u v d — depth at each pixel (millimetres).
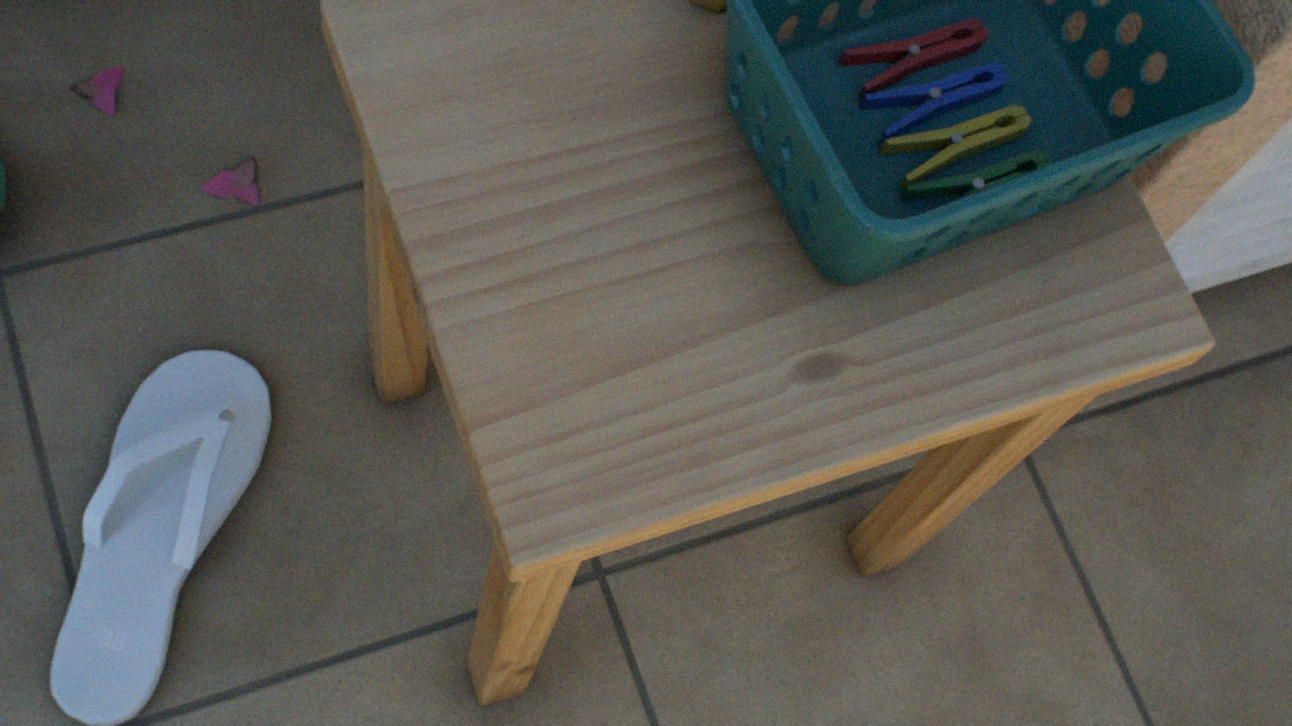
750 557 1076
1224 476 1155
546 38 713
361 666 1009
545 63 708
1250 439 1170
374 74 693
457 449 1074
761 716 1036
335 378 1080
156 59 1153
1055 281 705
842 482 1108
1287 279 1229
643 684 1032
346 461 1059
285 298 1097
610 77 711
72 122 1123
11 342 1055
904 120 709
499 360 650
